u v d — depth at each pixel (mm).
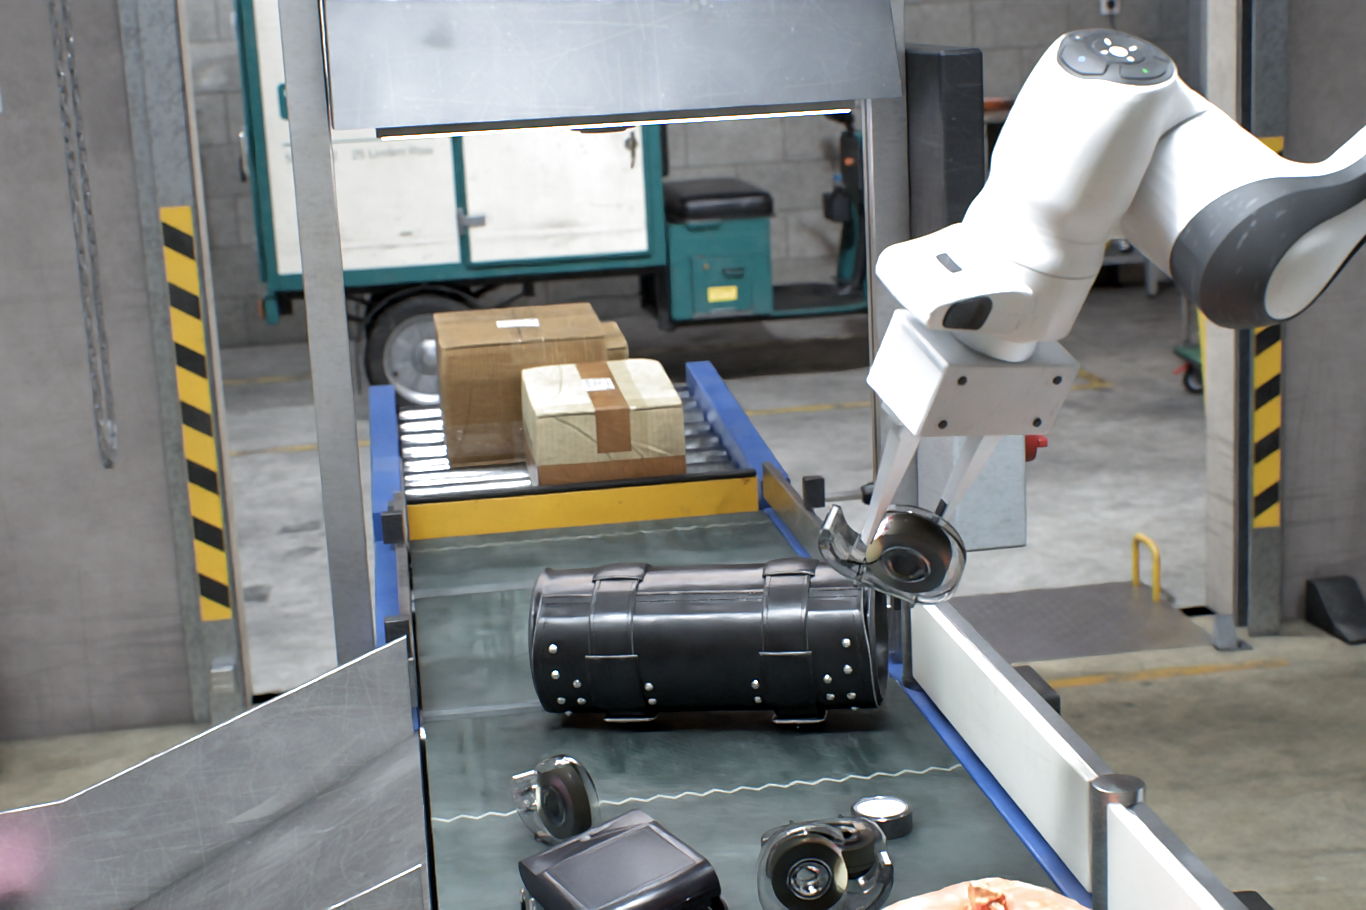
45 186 4236
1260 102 4465
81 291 4003
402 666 2000
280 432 7551
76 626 4429
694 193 7726
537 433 2750
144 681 4474
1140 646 4675
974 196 2086
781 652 1888
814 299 7998
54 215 4250
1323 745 4046
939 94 2064
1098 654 4647
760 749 1907
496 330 3039
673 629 1909
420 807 1831
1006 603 5037
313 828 1933
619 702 1937
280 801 2010
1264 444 4626
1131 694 4384
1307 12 4537
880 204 2207
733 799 1793
